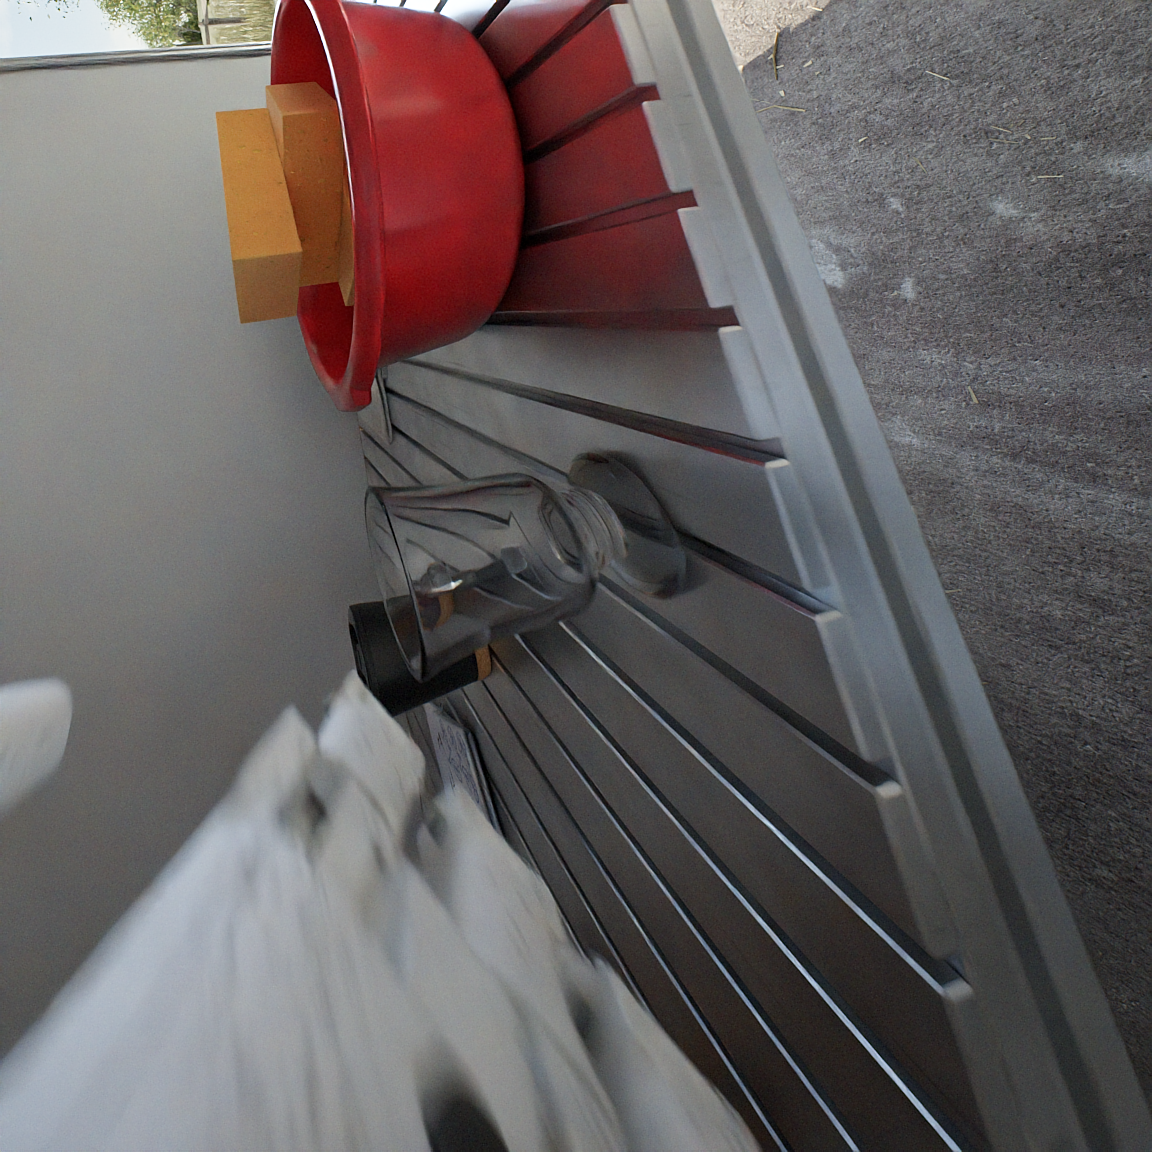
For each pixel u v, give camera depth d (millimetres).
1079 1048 154
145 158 947
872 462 192
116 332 863
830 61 655
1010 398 534
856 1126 173
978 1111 140
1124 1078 152
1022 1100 140
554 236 295
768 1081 206
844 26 636
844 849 166
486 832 65
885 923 161
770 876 194
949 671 176
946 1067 146
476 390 398
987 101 526
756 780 195
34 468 798
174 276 899
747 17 749
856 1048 170
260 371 875
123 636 756
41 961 657
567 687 327
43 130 938
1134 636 474
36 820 692
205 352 872
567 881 348
